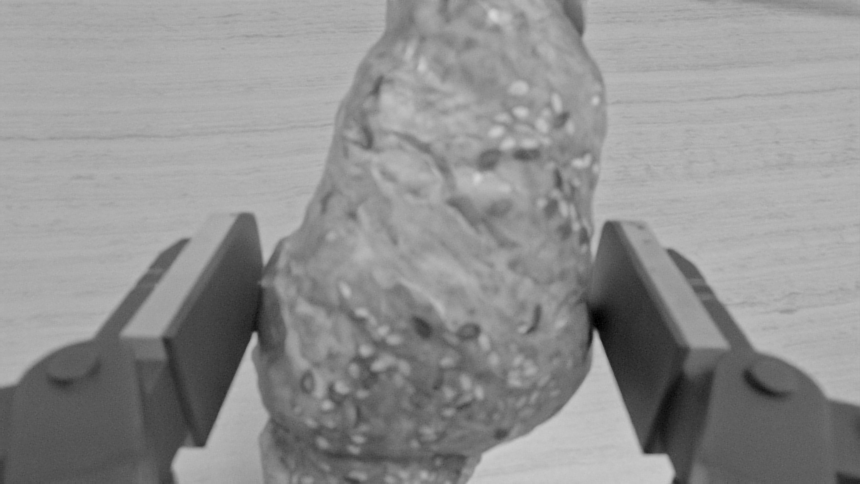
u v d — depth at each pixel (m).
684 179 0.379
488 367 0.084
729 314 0.084
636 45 0.453
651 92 0.424
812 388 0.065
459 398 0.085
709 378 0.073
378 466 0.097
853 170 0.402
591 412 0.285
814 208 0.378
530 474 0.266
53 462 0.054
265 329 0.096
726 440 0.058
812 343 0.321
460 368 0.084
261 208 0.330
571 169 0.089
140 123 0.354
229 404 0.268
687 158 0.390
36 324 0.279
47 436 0.056
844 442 0.064
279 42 0.409
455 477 0.105
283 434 0.105
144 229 0.314
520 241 0.083
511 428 0.091
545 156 0.085
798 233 0.365
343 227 0.087
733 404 0.062
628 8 0.480
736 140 0.406
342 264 0.084
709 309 0.085
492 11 0.082
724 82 0.440
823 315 0.332
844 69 0.466
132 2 0.415
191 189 0.332
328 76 0.395
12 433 0.056
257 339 0.101
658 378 0.078
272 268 0.100
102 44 0.388
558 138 0.085
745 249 0.353
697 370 0.074
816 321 0.330
